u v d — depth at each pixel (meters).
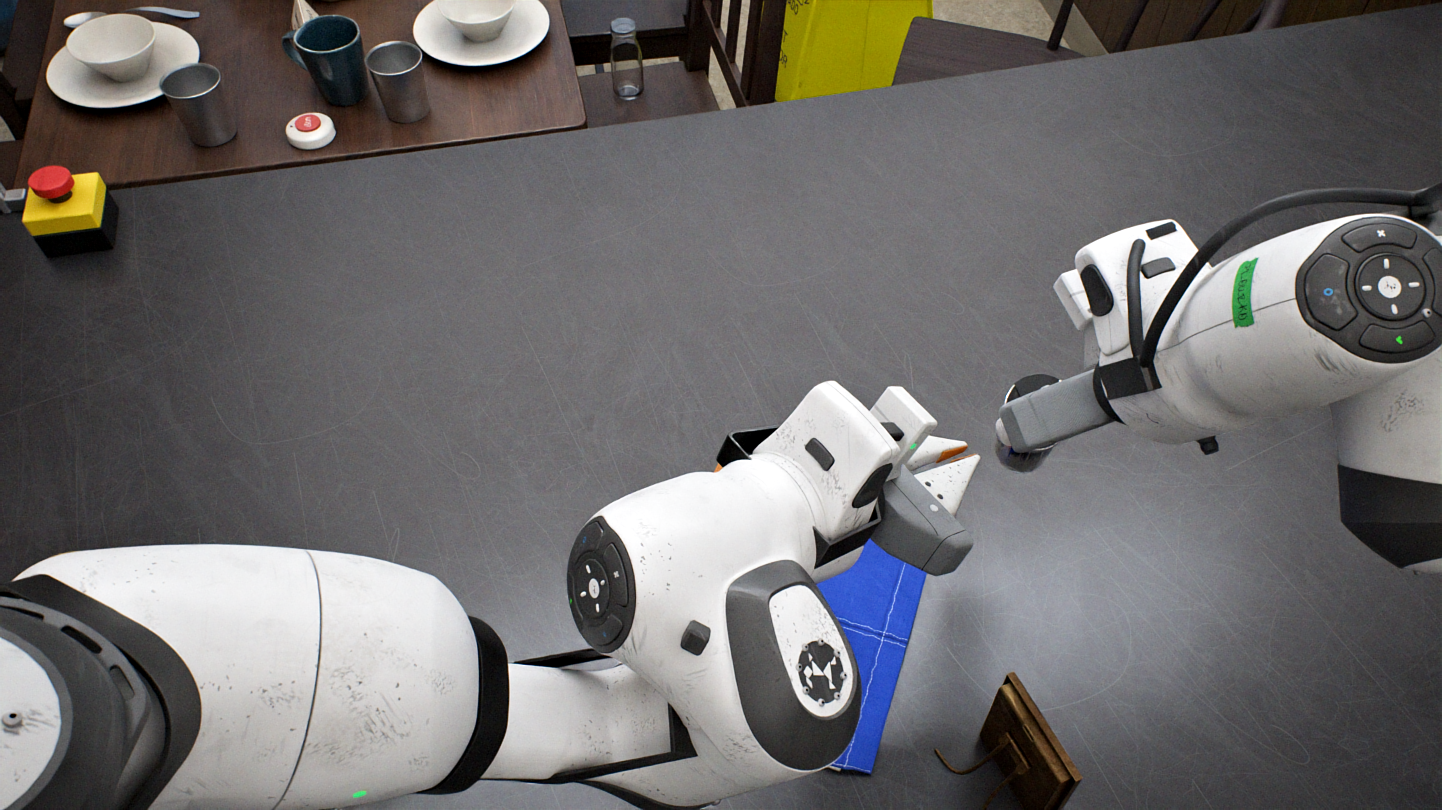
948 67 2.137
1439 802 0.908
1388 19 1.553
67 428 1.127
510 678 0.629
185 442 1.117
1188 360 0.600
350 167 1.367
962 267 1.269
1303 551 1.046
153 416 1.137
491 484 1.088
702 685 0.592
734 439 0.699
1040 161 1.378
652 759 0.612
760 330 1.210
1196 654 0.983
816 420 0.670
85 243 1.264
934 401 1.152
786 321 1.218
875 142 1.400
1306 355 0.531
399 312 1.224
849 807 0.901
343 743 0.460
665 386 1.163
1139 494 1.083
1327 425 1.134
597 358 1.185
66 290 1.240
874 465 0.648
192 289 1.243
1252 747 0.933
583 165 1.372
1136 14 2.044
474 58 1.684
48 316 1.217
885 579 1.016
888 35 2.618
